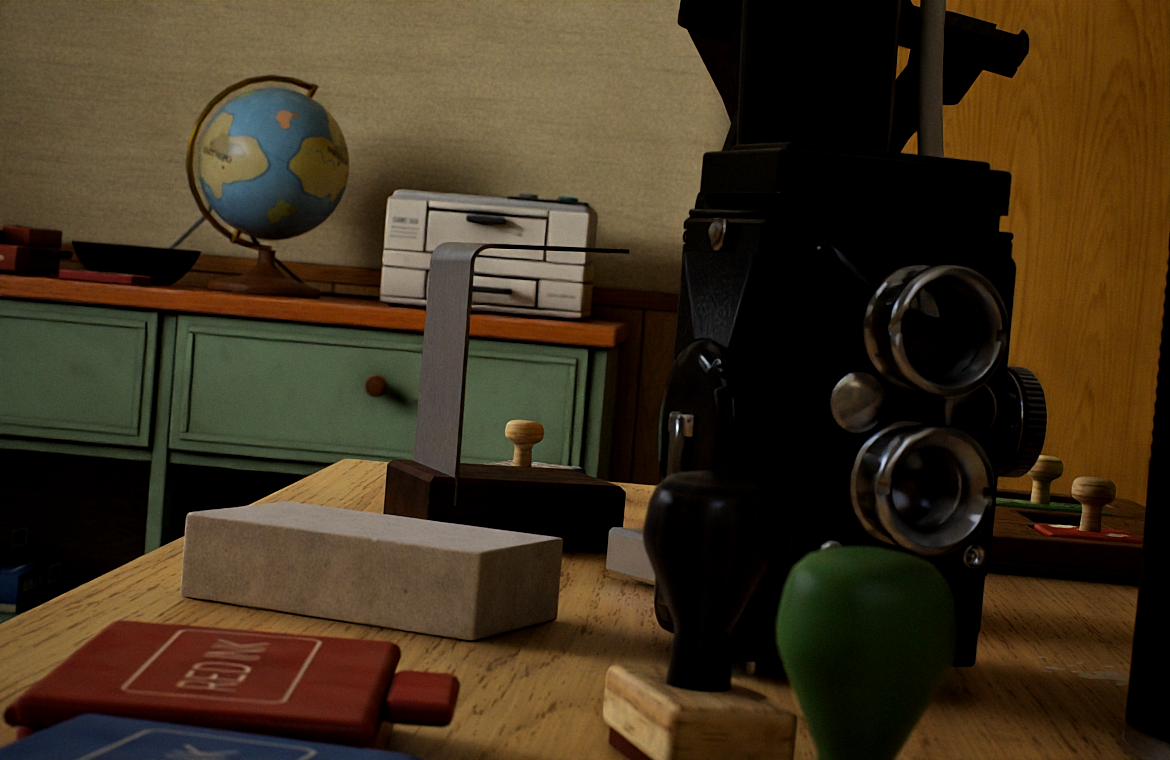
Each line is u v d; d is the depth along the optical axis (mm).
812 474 631
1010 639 772
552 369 3023
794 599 385
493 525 904
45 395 3057
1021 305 3365
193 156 3455
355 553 689
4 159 3469
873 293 631
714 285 671
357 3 3435
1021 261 3362
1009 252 668
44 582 3273
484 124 3432
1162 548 577
